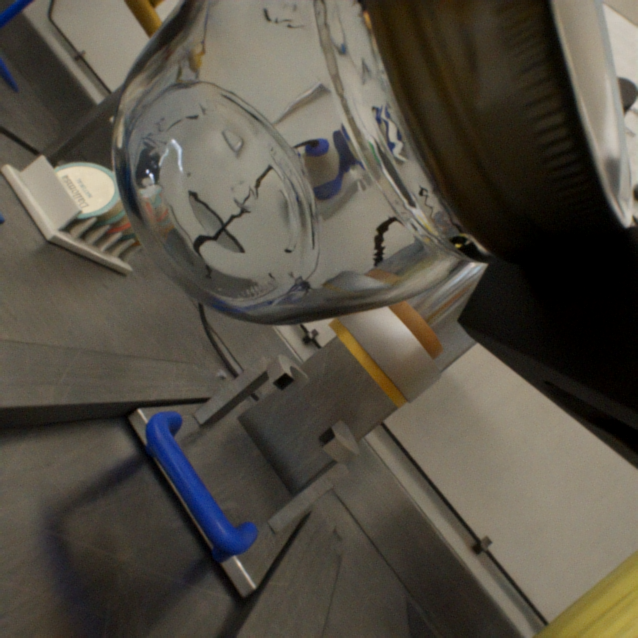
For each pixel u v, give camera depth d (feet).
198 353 1.634
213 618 0.631
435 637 1.592
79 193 1.324
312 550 1.102
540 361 0.179
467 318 0.239
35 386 0.590
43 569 0.467
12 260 0.971
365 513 1.813
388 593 1.510
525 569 1.877
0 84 2.009
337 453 0.869
